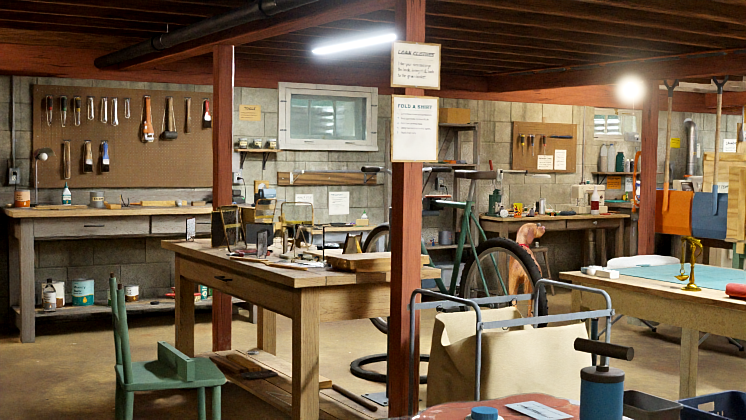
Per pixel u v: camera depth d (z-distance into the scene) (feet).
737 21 16.466
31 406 15.209
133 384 11.043
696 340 13.921
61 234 20.449
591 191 29.711
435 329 11.568
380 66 26.518
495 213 28.342
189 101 23.724
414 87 11.751
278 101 25.184
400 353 11.949
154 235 21.615
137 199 23.339
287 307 12.465
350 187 26.607
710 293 10.939
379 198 27.135
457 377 11.326
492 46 21.925
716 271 13.017
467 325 11.996
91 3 15.778
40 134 22.005
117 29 19.965
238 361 15.973
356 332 22.146
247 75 24.738
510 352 10.651
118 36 20.014
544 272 30.629
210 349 19.950
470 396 10.843
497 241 14.678
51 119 22.114
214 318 17.746
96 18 18.424
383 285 12.747
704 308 10.829
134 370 11.717
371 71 26.706
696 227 22.800
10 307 21.518
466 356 10.901
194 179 24.081
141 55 19.683
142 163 23.340
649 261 21.088
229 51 17.370
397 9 11.830
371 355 18.957
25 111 21.874
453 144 28.377
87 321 22.951
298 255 13.302
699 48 21.797
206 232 22.277
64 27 19.385
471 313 12.050
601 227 29.227
